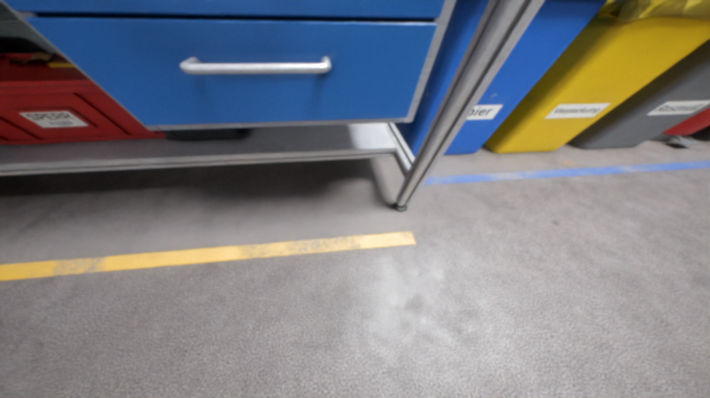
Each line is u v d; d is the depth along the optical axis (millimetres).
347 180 731
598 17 490
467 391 352
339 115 287
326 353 384
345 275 489
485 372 370
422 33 206
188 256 515
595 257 536
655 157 876
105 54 196
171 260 506
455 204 659
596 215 638
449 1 198
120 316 420
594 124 843
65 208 616
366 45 211
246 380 356
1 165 471
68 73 453
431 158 417
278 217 608
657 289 481
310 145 552
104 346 385
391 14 190
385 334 407
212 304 439
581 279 494
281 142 560
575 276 499
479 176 761
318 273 491
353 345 394
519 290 473
